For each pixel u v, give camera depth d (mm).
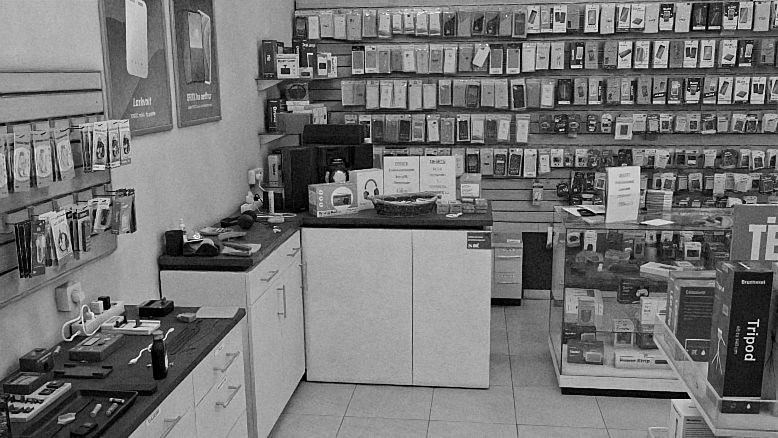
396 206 3844
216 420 2482
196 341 2384
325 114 5088
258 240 3388
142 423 1929
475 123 5272
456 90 5238
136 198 2913
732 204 5068
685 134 5201
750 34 5011
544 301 5553
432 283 3923
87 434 1763
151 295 3059
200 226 3590
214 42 3727
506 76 5279
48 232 2184
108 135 2488
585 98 5151
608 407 3798
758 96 4999
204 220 3642
